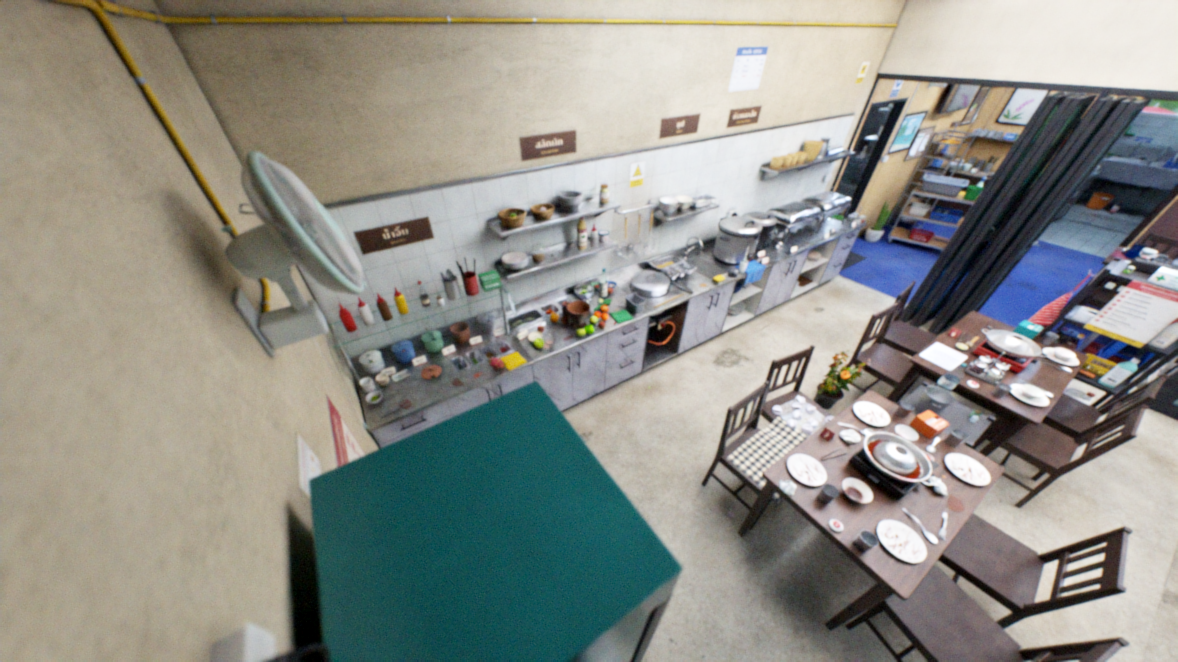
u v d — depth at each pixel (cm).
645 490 283.5
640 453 308.8
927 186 553.2
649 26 251.3
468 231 260.0
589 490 82.2
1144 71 282.2
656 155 311.8
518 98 231.9
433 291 270.0
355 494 82.1
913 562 174.2
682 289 346.4
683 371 383.7
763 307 440.1
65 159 57.5
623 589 67.4
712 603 226.2
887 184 584.7
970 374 269.2
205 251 96.7
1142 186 700.9
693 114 310.0
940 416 249.4
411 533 75.4
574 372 311.9
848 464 214.7
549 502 80.2
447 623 63.7
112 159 70.6
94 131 68.3
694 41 275.1
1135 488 278.6
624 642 80.2
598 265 343.8
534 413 99.3
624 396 358.0
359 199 214.4
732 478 290.3
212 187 123.3
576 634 62.3
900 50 392.5
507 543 73.8
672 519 266.2
